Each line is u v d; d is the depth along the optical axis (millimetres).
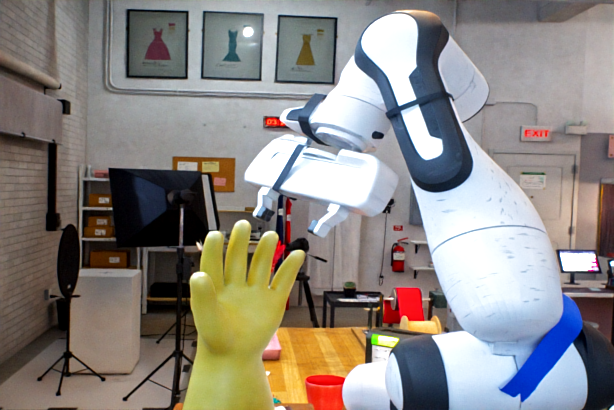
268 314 876
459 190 703
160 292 7602
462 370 686
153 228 4300
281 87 8060
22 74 5369
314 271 8065
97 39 7899
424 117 723
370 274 8254
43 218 6365
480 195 699
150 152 8010
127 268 7729
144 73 7942
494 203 697
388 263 8259
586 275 8420
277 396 1997
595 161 8344
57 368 5267
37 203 6170
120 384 4888
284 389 2067
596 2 6717
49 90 6431
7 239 5425
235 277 860
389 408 966
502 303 651
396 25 768
